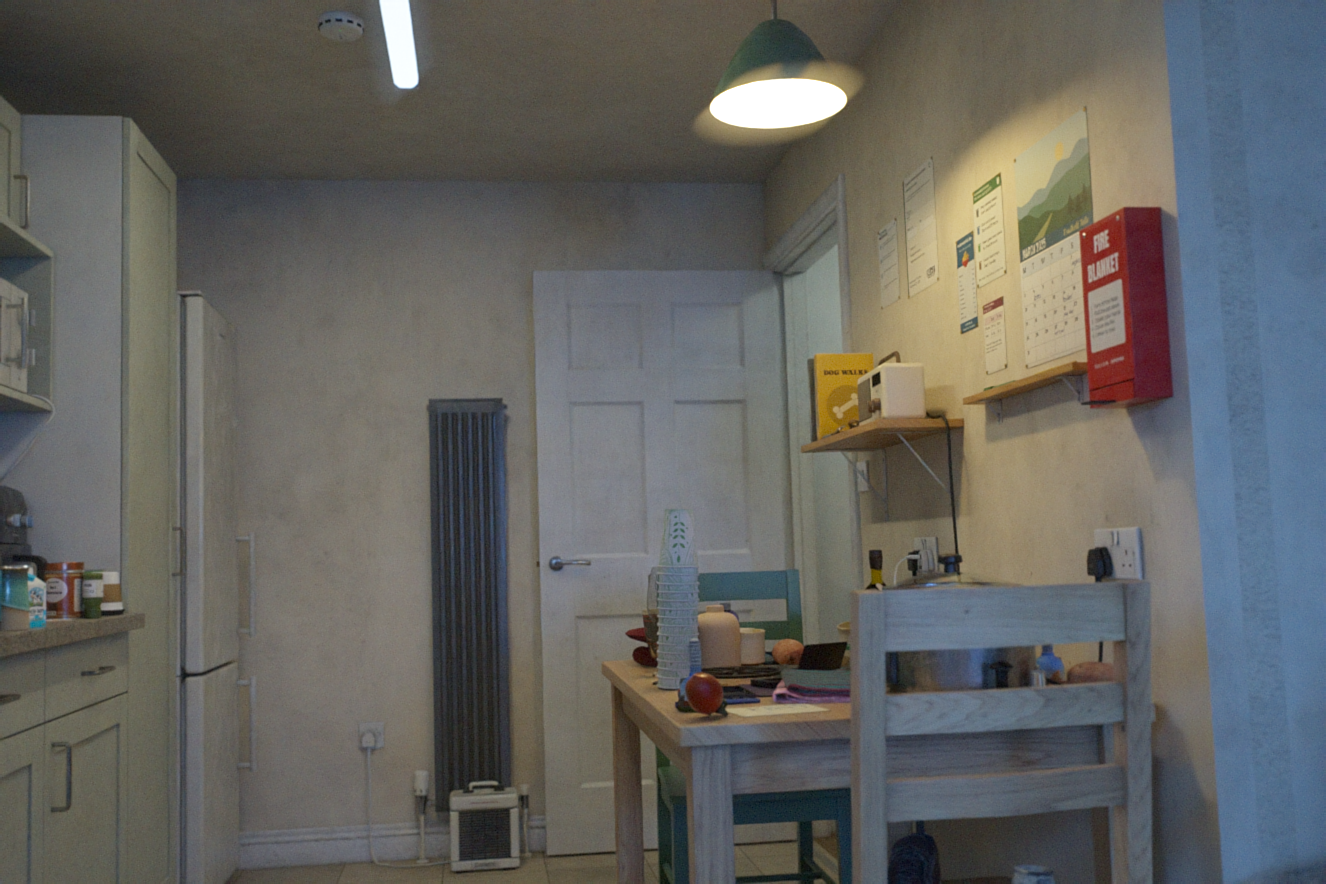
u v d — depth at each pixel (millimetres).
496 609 4333
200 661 3604
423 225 4487
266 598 4302
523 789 4280
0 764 2259
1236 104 1961
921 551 3049
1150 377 1949
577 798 4260
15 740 2334
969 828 2807
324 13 3102
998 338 2597
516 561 4426
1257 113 1964
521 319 4504
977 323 2703
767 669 2563
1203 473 1898
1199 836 1905
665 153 4279
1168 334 1960
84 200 3174
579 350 4402
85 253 3162
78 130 3187
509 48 3355
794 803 2909
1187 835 1938
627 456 4389
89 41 3227
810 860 3245
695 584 2372
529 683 4394
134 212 3230
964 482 2796
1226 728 1867
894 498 3267
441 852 4287
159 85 3535
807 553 4485
